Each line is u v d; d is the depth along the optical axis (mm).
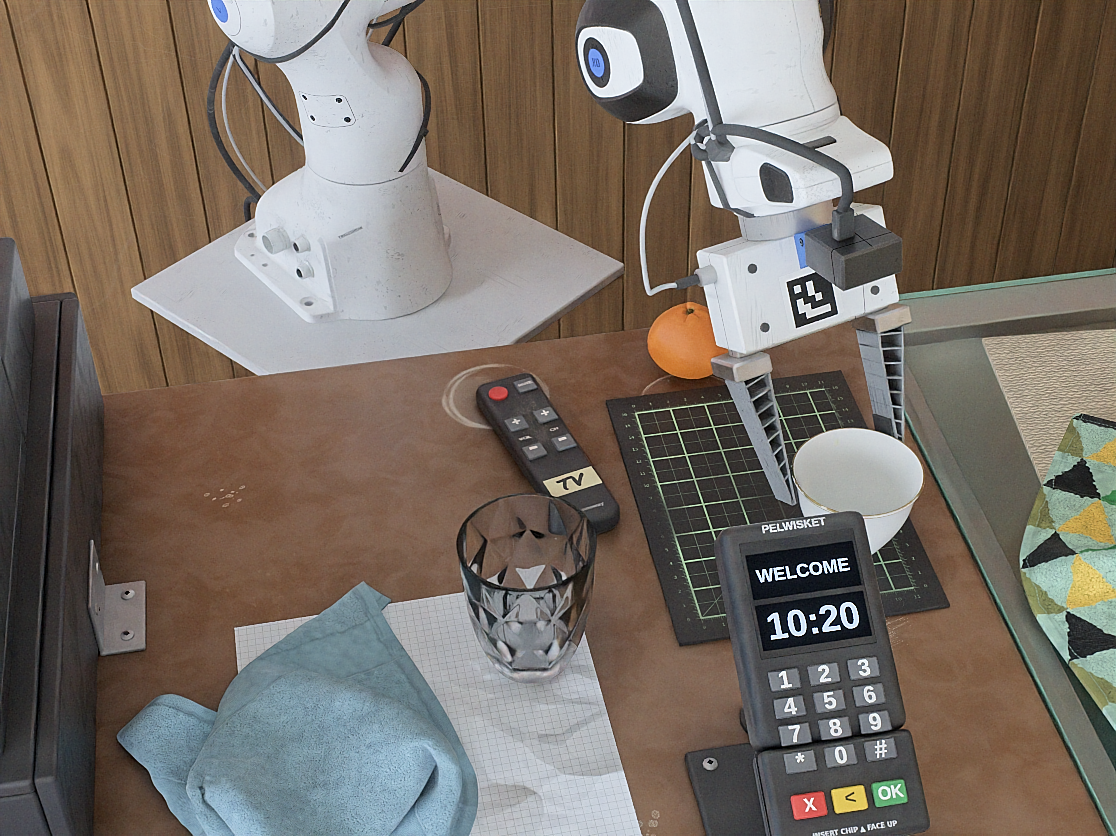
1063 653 1110
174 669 1118
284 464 1260
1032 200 2636
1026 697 1089
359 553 1192
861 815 906
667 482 1235
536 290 1724
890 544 1186
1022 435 1266
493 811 1031
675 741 1068
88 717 1050
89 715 1055
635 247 2565
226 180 2378
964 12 2409
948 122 2520
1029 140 2564
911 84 2468
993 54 2460
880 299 1133
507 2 2282
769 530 947
